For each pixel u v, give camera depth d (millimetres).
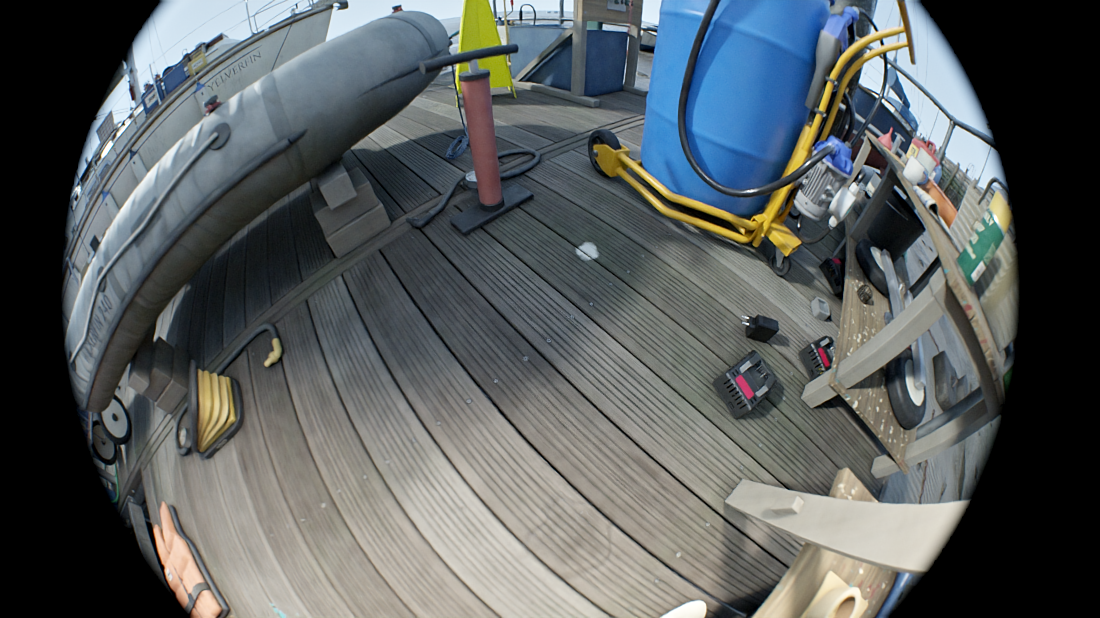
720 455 480
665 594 312
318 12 1741
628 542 395
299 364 609
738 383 514
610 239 853
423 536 409
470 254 824
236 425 456
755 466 450
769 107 473
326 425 521
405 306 721
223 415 424
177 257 326
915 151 440
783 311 687
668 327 673
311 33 1898
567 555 387
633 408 561
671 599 302
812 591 105
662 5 497
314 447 485
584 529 418
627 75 1782
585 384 597
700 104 575
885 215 589
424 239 870
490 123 681
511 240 855
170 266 312
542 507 448
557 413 561
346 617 237
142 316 251
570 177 1057
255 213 517
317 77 430
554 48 1460
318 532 362
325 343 651
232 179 373
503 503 453
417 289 753
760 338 620
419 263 810
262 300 740
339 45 451
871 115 368
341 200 692
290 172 512
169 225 273
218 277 824
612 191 1003
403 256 829
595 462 499
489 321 693
